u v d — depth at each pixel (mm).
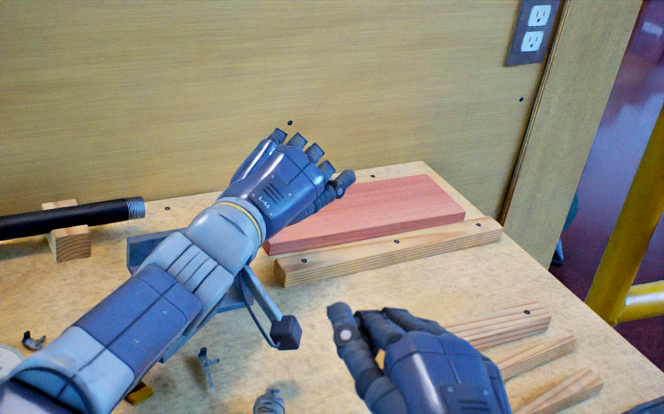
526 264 991
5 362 648
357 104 1077
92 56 865
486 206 1324
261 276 898
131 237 860
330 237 958
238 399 737
